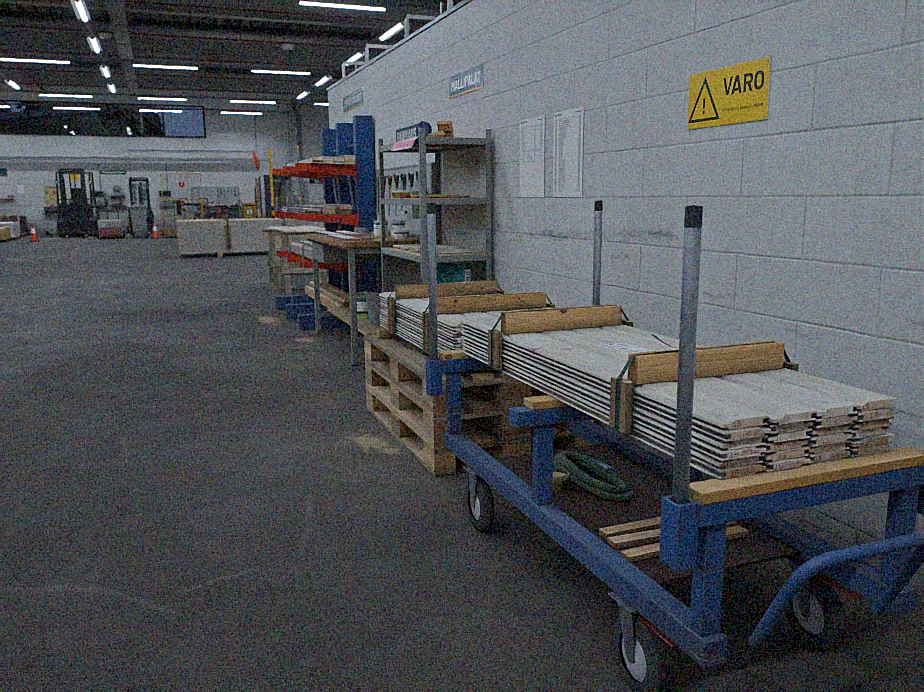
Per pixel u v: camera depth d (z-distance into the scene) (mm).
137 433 4073
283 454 3717
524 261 4386
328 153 8461
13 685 1966
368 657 2071
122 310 8598
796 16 2431
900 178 2135
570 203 3848
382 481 3352
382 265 5446
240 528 2888
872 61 2189
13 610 2326
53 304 9148
